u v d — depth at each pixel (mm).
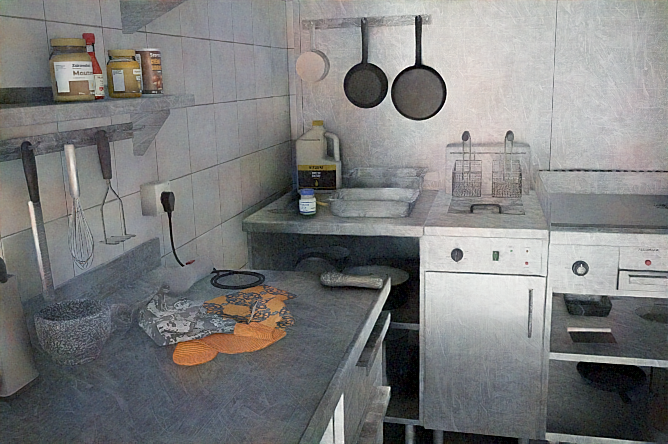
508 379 2227
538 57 2656
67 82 1241
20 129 1254
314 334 1275
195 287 1582
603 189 2636
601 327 2361
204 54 2052
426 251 2197
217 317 1349
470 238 2153
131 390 1063
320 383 1070
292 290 1541
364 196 2528
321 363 1145
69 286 1385
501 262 2146
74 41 1240
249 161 2463
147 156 1725
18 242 1257
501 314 2184
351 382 1299
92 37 1338
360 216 2318
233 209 2319
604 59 2601
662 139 2615
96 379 1105
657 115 2600
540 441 2498
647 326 2415
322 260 2701
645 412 2361
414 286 2729
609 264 2068
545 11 2614
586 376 2643
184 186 1939
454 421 2306
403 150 2865
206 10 2058
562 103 2672
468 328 2221
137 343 1253
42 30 1309
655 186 2588
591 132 2670
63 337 1121
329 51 2847
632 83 2596
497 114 2741
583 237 2049
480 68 2717
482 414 2276
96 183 1503
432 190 2816
